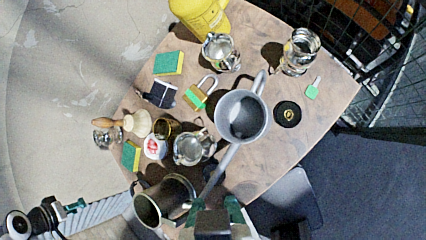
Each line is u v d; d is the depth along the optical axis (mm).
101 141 390
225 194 330
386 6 205
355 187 775
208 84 357
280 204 755
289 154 287
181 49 390
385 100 485
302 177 725
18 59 144
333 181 849
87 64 315
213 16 261
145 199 315
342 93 252
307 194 706
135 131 391
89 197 759
